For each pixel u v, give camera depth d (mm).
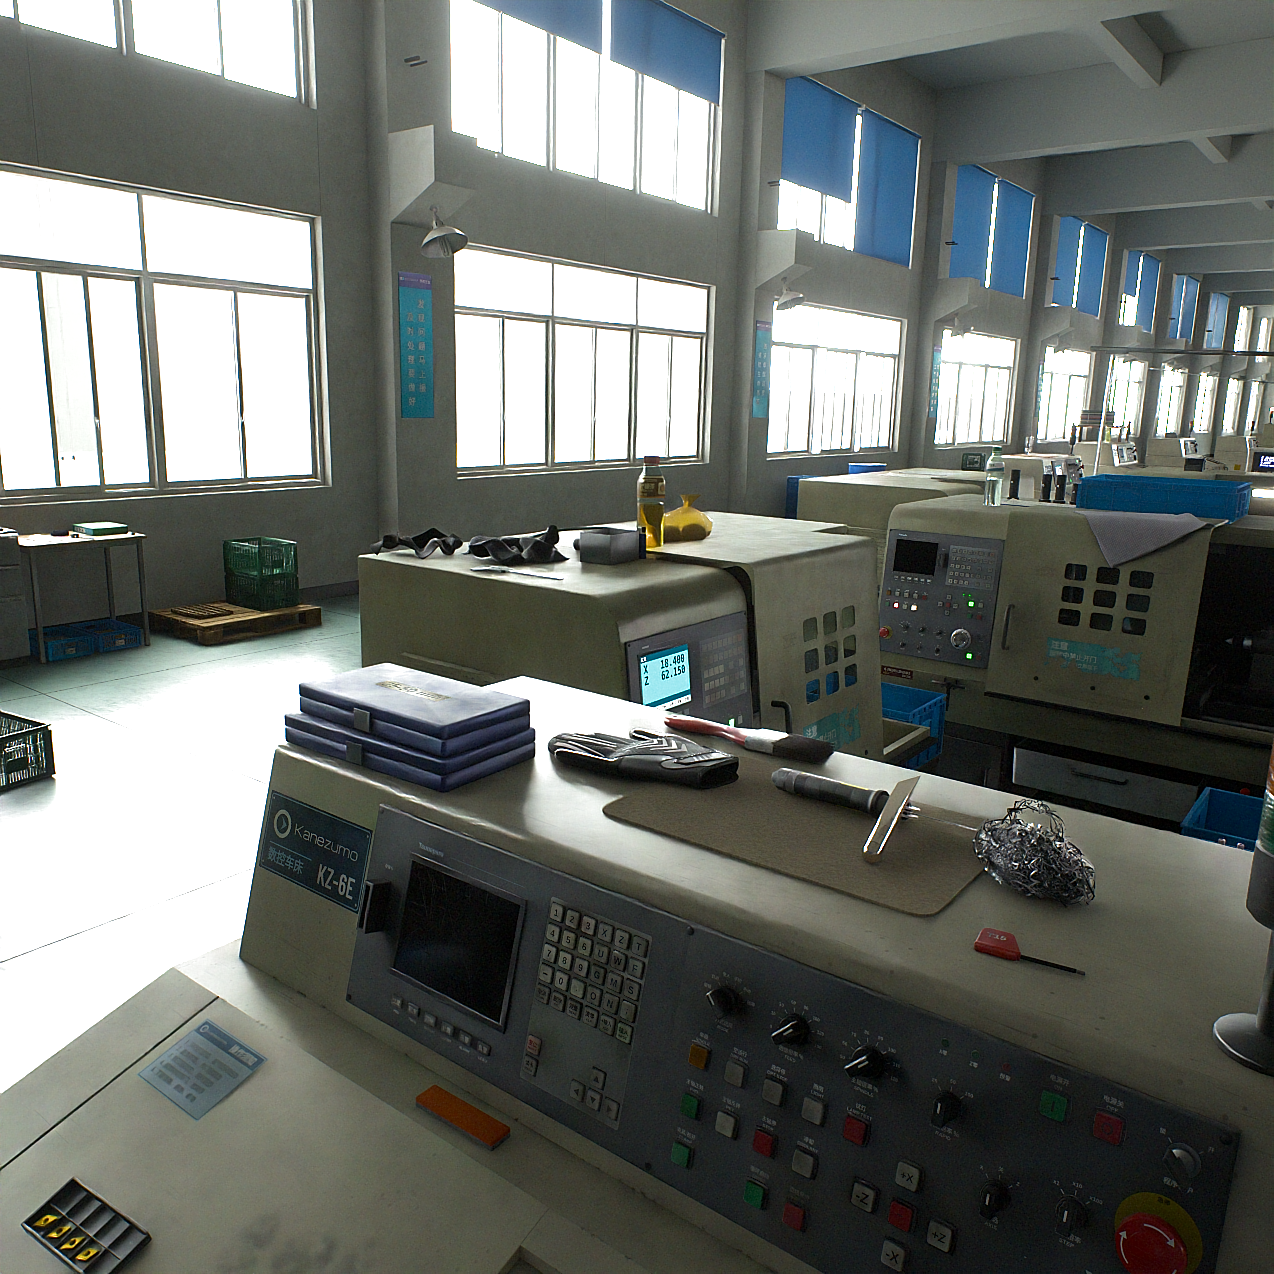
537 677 2191
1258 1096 646
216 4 7956
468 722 1120
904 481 5262
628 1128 895
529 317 11077
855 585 2777
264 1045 1090
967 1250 724
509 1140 952
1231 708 3634
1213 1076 664
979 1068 731
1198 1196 648
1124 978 775
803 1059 808
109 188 7533
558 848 982
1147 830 1049
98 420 7707
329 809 1176
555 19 10608
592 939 936
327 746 1203
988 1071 727
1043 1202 699
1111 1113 679
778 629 2467
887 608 4027
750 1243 828
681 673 2191
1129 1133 673
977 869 945
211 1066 1075
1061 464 8752
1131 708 3503
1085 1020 721
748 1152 828
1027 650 3700
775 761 1224
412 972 1063
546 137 10928
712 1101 850
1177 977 778
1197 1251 645
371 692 1209
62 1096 1073
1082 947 818
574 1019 939
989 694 3785
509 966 987
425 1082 1030
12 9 6900
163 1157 984
